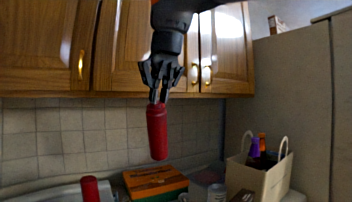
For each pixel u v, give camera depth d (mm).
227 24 723
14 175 503
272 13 1656
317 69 594
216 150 1084
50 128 578
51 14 349
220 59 689
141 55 501
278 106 773
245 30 804
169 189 616
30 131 533
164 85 403
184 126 959
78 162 638
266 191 475
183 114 956
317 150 585
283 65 744
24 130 522
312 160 599
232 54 734
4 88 299
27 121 528
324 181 555
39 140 550
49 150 570
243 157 681
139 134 811
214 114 1089
